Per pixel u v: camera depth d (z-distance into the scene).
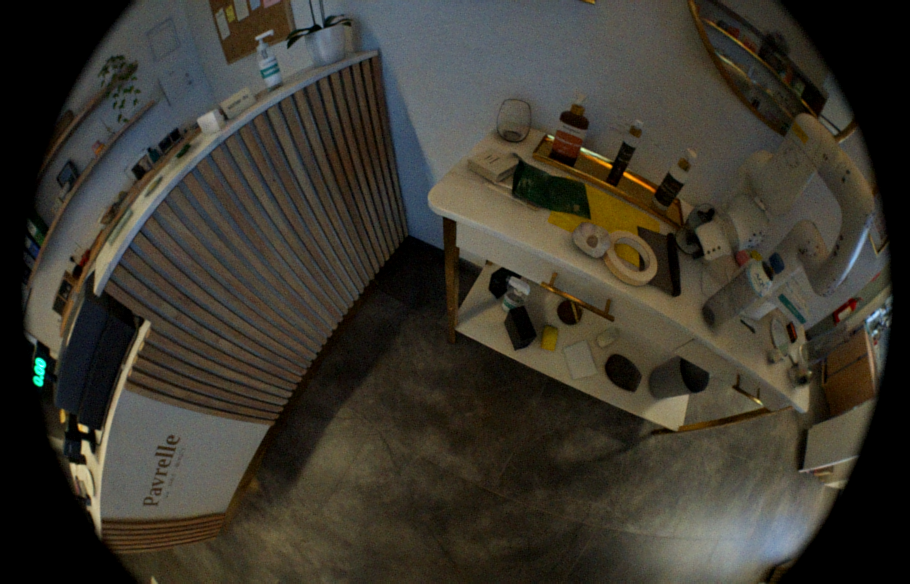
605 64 0.416
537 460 1.012
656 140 0.494
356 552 0.758
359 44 0.626
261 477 0.890
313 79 0.505
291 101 0.507
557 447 1.037
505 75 0.574
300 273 0.850
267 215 0.636
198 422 0.547
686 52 0.264
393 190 1.174
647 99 0.425
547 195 0.502
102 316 0.227
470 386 1.189
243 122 0.406
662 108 0.417
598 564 0.689
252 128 0.452
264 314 0.769
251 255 0.621
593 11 0.313
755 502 0.571
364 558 0.745
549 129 0.655
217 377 0.605
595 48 0.394
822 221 0.206
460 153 0.891
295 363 1.023
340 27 0.472
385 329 1.321
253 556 0.617
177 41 0.505
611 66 0.411
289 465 0.949
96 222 0.531
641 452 0.979
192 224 0.414
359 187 0.958
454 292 0.825
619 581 0.598
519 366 1.234
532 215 0.485
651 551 0.661
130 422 0.269
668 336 0.461
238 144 0.429
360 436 1.059
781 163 0.150
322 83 0.541
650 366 0.994
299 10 0.508
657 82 0.373
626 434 1.037
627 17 0.282
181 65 0.677
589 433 1.059
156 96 0.662
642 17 0.261
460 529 0.854
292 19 0.542
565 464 0.993
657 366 0.991
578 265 0.431
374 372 1.213
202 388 0.546
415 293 1.422
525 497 0.926
